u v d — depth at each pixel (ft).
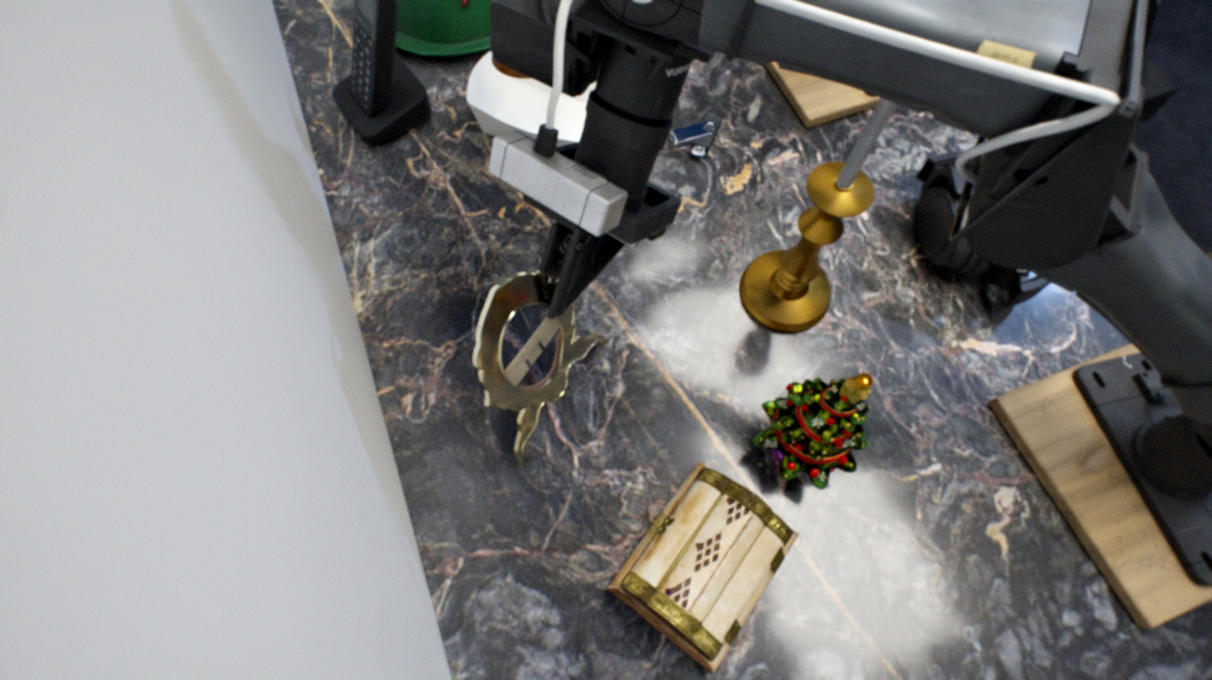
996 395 1.919
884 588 1.693
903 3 0.995
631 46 1.312
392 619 1.284
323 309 1.604
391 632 1.250
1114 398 1.835
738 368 1.938
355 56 2.129
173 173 0.990
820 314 1.973
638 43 1.211
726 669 1.609
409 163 2.226
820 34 1.052
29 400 0.537
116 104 0.884
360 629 1.093
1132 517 1.733
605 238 1.641
